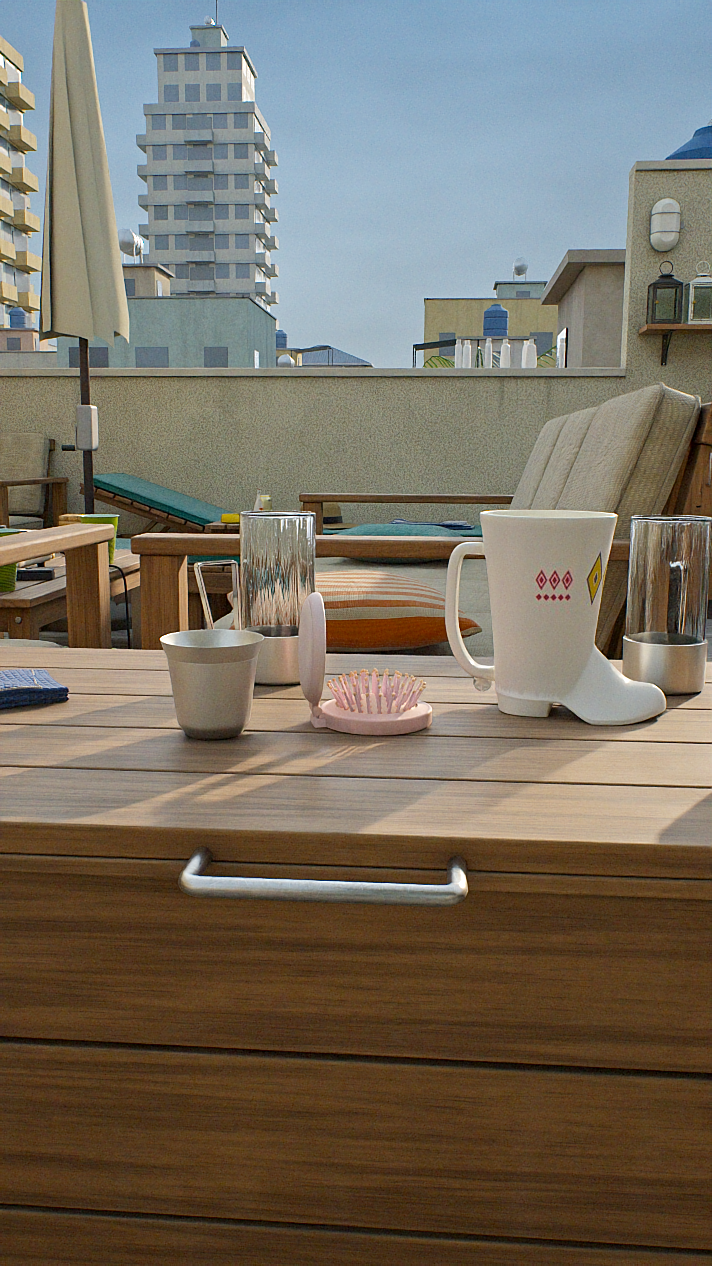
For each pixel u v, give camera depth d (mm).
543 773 634
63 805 571
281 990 566
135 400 5044
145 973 571
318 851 534
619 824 547
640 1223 572
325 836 532
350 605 1487
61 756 664
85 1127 590
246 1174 587
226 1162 586
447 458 4969
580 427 2003
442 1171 576
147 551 1420
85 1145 592
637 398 1498
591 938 547
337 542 1397
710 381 4813
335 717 727
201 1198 592
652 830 538
